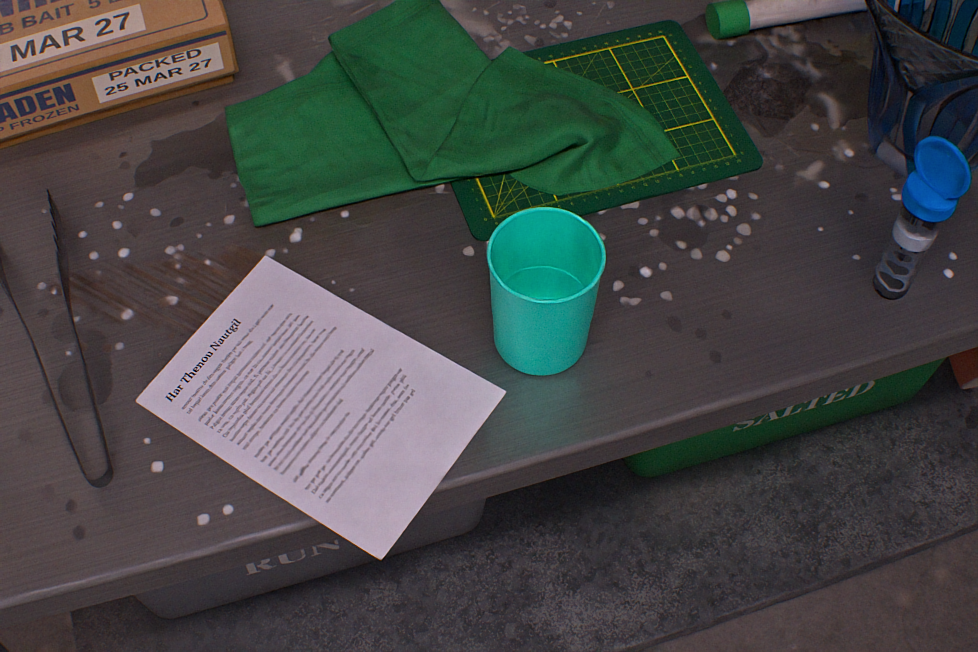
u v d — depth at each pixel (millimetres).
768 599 1404
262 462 814
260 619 1395
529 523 1460
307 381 846
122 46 937
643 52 1014
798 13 1022
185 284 895
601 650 1373
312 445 821
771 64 1015
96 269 903
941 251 907
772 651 1631
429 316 878
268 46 1029
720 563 1429
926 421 1528
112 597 794
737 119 973
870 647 1629
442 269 900
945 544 1711
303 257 907
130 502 799
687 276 895
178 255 909
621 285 889
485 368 854
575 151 914
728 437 1443
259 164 948
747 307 880
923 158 777
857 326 871
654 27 1031
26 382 850
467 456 817
